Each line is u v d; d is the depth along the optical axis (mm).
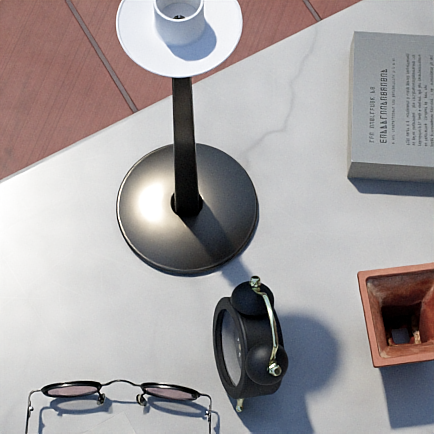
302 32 872
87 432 754
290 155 832
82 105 1695
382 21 876
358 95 818
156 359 774
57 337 779
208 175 814
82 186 821
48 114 1689
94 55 1727
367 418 760
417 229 812
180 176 742
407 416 761
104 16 1753
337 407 763
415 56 831
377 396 766
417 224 813
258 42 1740
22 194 818
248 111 845
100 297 790
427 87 821
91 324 782
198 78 1715
